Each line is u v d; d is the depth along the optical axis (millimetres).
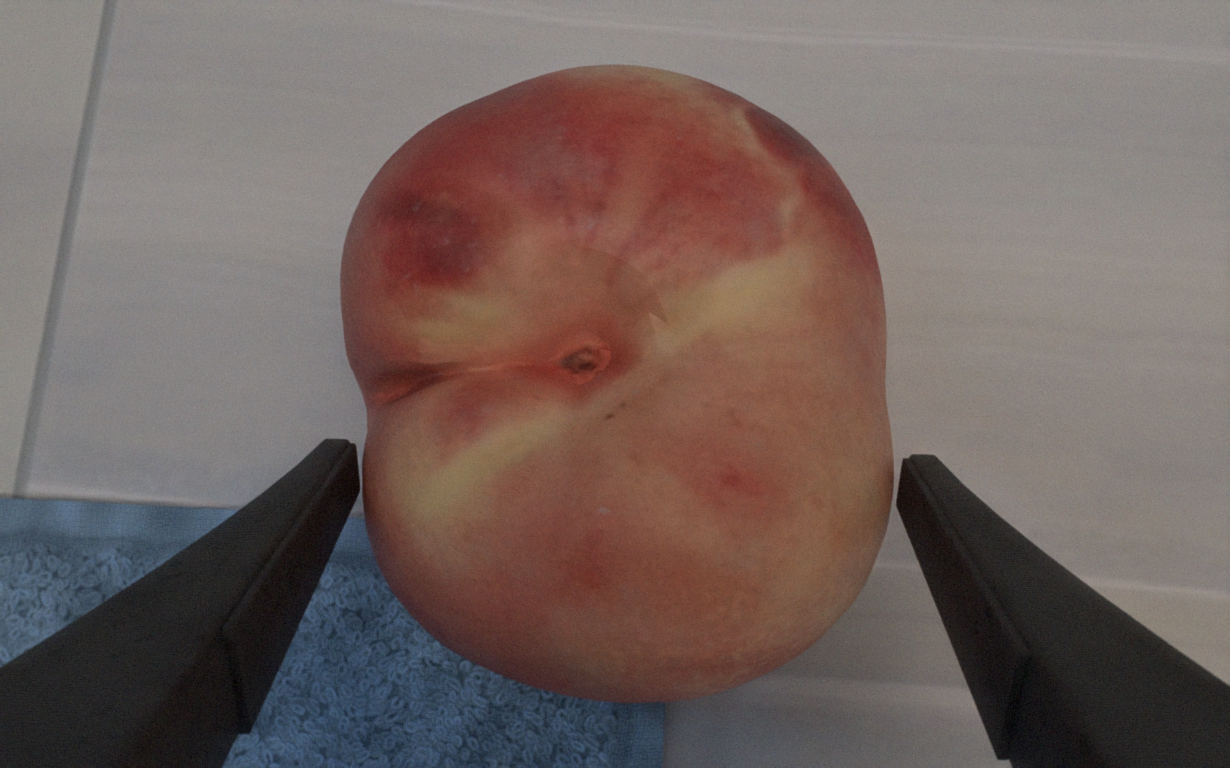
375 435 139
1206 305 200
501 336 130
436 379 136
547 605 124
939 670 188
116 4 222
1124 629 103
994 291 202
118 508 195
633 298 127
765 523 120
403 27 218
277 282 207
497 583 126
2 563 194
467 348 131
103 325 207
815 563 125
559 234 125
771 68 214
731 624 123
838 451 126
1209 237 203
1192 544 191
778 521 121
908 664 188
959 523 125
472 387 129
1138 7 214
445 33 218
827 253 130
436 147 134
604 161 126
